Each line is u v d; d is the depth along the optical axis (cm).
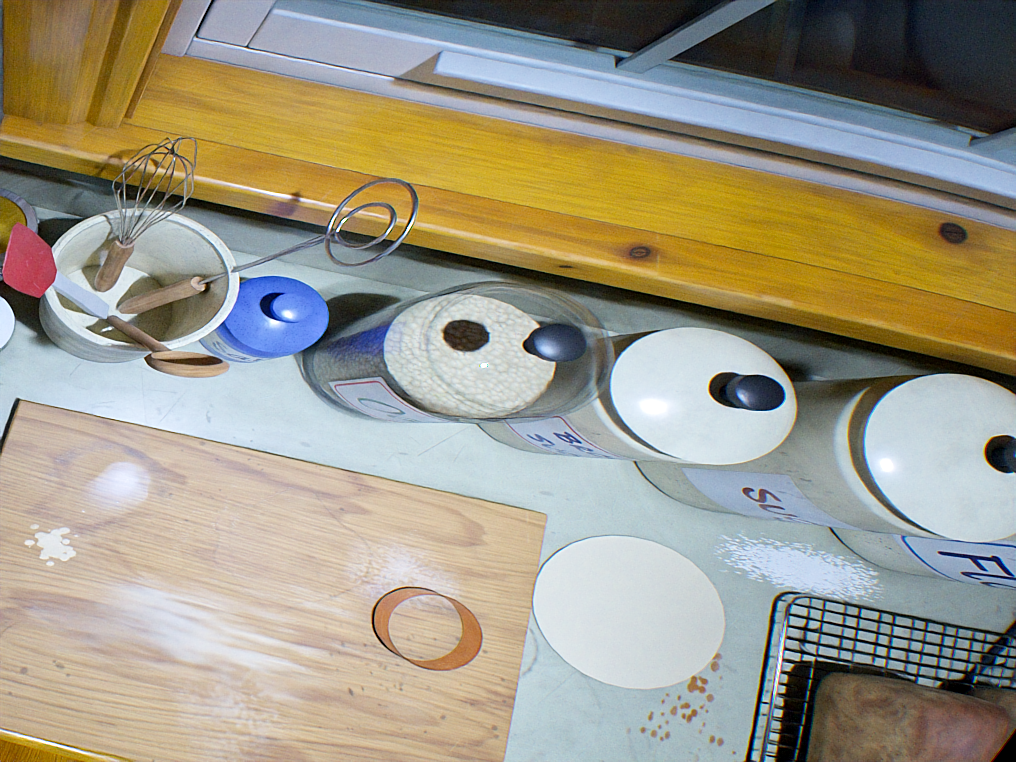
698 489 63.1
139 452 65.5
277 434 68.1
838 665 64.5
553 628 64.6
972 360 51.7
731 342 53.3
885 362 62.1
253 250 70.4
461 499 65.1
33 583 62.9
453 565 63.9
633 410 52.3
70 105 48.9
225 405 68.6
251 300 60.9
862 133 45.5
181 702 61.1
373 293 71.3
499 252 51.9
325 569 63.6
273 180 51.3
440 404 54.8
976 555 56.2
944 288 50.2
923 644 63.4
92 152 51.6
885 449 49.5
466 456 67.9
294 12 46.4
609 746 62.8
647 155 52.0
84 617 62.4
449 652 62.3
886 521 50.7
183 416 68.3
